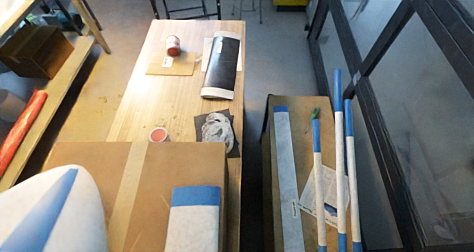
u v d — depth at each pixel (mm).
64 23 2491
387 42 1194
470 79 744
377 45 1272
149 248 494
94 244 380
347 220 1031
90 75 2407
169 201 547
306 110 1360
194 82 1115
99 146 629
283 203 1070
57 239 339
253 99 2202
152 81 1123
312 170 1159
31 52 1889
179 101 1054
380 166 1209
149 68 1165
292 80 2325
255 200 1693
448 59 826
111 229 515
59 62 2134
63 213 372
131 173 585
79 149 625
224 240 591
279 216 1045
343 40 1712
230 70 1137
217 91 1053
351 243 982
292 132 1281
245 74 2380
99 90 2294
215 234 497
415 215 974
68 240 348
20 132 1704
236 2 3099
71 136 2012
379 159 1219
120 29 2821
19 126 1709
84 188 439
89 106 2187
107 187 568
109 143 634
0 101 1707
